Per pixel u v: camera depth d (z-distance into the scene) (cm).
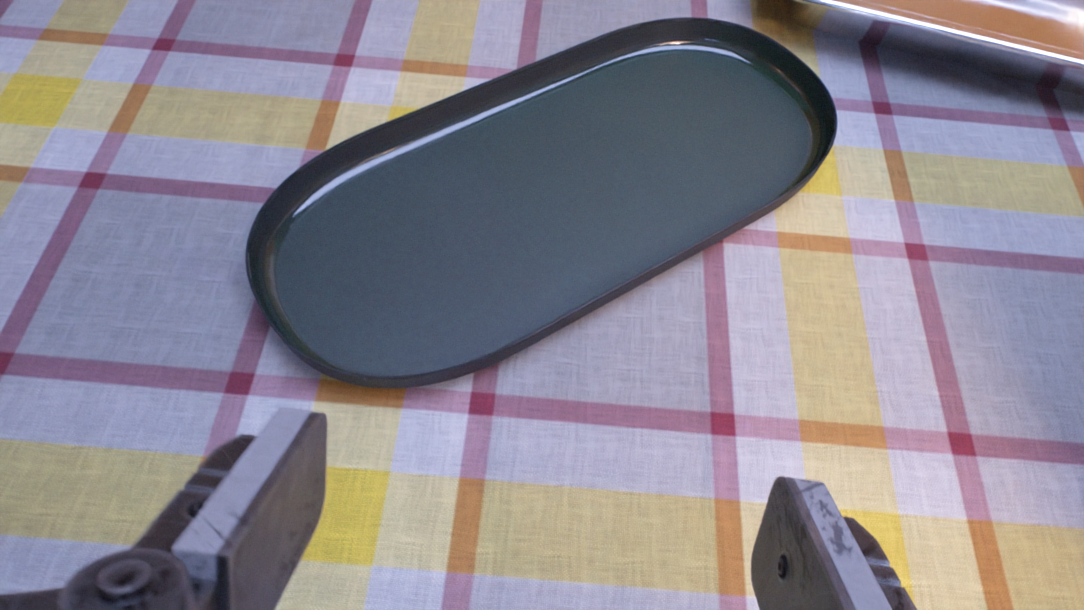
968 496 29.2
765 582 12.1
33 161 35.6
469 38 41.9
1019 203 37.6
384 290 32.3
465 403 30.1
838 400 31.1
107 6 41.7
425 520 27.6
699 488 28.8
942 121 40.4
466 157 36.7
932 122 40.3
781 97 40.2
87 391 29.5
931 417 30.9
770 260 34.8
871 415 30.8
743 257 34.8
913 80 42.1
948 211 37.0
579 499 28.3
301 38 41.2
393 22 42.3
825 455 29.8
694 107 39.4
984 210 37.2
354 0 43.1
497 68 40.7
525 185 35.9
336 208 34.6
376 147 36.0
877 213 36.7
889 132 39.7
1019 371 32.3
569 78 39.9
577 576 26.8
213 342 31.0
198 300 32.0
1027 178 38.5
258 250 32.2
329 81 39.5
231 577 8.8
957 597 27.1
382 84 39.6
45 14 41.1
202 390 29.8
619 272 33.5
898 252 35.5
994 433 30.7
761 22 44.1
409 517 27.6
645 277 32.1
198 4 42.2
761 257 34.9
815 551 10.3
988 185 38.1
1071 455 30.4
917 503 28.9
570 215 35.1
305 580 26.2
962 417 31.0
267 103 38.4
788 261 34.8
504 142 37.3
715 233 32.9
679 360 31.7
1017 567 27.8
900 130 39.9
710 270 34.3
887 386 31.6
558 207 35.3
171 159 36.1
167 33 40.8
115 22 41.1
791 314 33.3
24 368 29.9
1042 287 34.8
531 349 31.6
